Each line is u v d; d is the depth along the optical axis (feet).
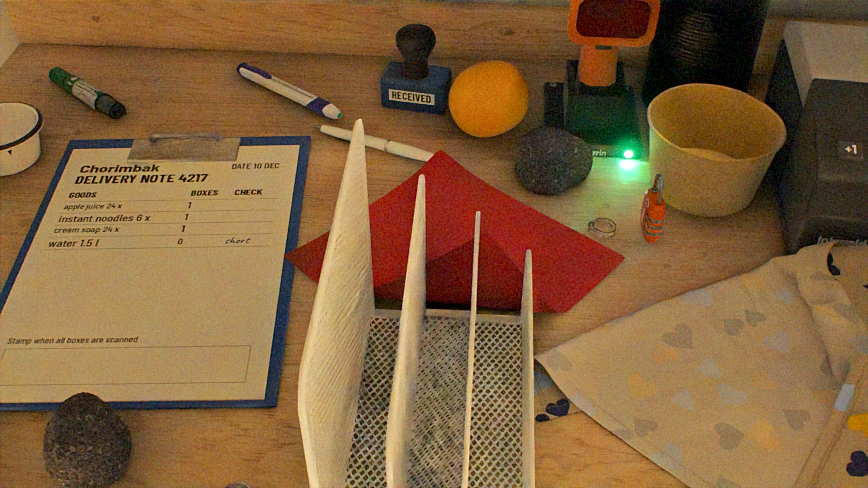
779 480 1.946
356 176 1.905
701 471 1.964
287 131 2.904
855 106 2.315
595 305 2.340
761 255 2.480
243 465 1.980
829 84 2.349
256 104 3.018
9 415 2.075
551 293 2.364
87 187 2.668
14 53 3.268
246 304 2.317
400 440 1.718
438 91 2.908
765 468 1.969
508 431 2.045
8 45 3.401
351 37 3.199
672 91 2.678
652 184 2.679
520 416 2.080
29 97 3.053
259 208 2.597
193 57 3.241
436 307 2.334
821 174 2.231
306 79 3.132
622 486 1.943
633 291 2.377
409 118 2.958
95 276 2.391
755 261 2.462
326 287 1.594
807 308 2.320
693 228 2.562
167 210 2.590
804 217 2.317
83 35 3.273
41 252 2.459
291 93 2.988
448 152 2.822
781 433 2.037
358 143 1.920
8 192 2.676
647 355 2.203
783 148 2.576
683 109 2.732
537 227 2.556
